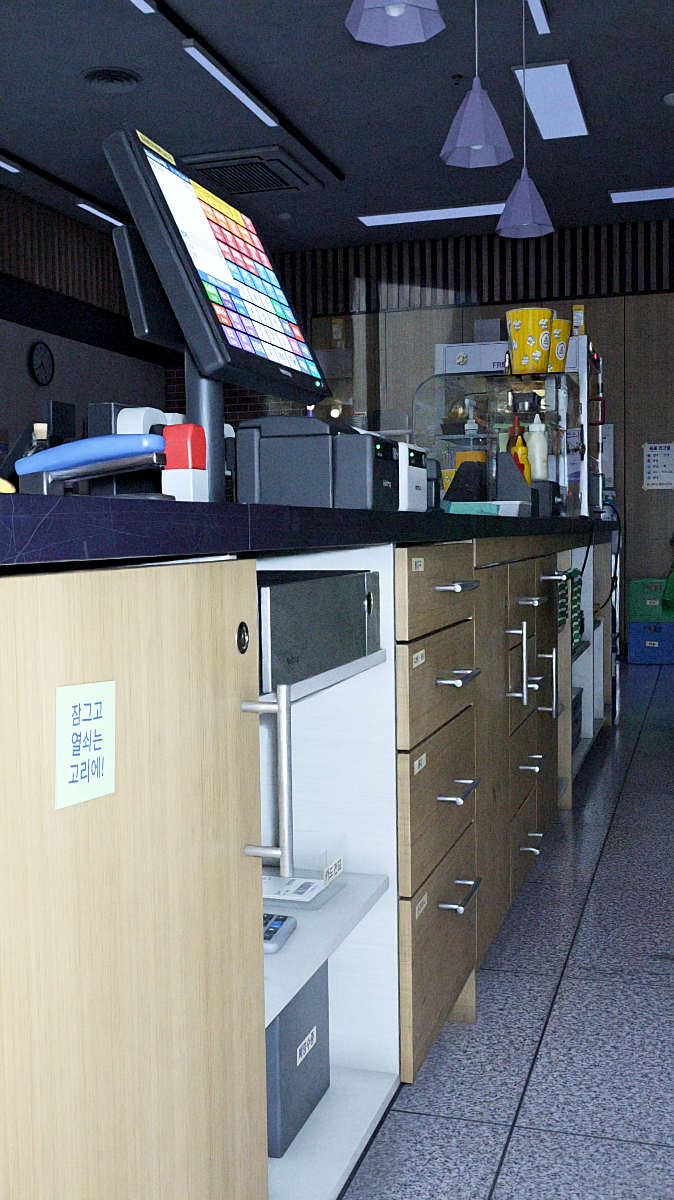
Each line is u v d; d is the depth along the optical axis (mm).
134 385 10213
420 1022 1702
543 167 8023
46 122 6998
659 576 7927
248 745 1058
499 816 2345
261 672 1176
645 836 3371
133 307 1301
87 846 783
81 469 1004
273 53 6039
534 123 7080
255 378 1287
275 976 1278
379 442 1599
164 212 1200
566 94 6614
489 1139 1710
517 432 3162
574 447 3592
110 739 810
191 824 941
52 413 1734
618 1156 1657
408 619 1623
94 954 792
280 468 1609
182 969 926
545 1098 1830
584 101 6785
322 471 1590
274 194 8452
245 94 6363
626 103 6825
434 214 9108
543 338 3511
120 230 1300
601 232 9545
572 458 3590
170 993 905
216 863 989
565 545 3420
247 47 5959
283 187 8283
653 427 7878
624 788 3994
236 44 5920
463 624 1990
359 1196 1568
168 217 1201
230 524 963
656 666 7451
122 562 1098
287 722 1029
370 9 3006
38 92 6520
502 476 2956
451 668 1898
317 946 1369
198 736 953
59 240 8972
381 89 6557
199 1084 958
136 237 1318
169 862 903
